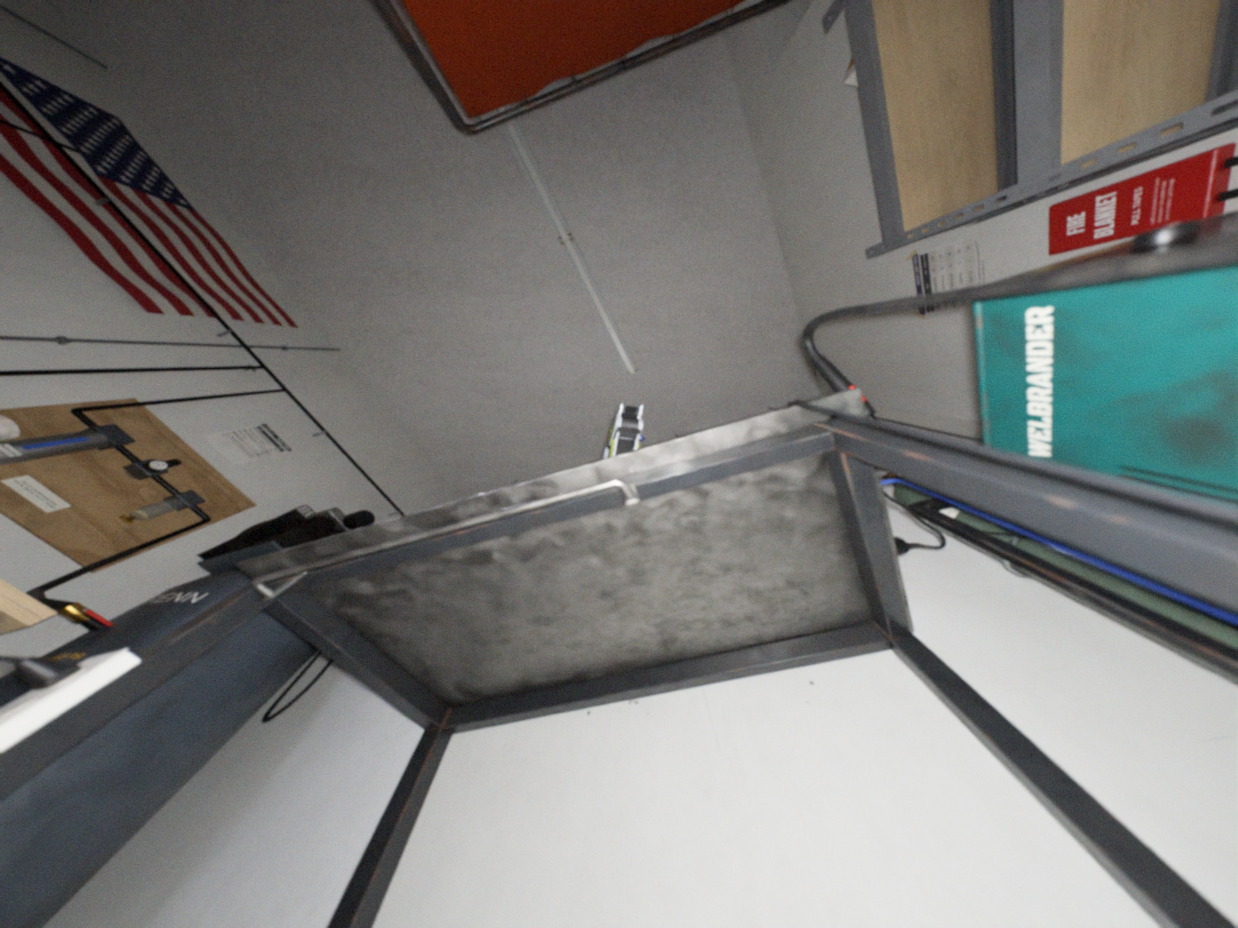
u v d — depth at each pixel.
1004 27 0.908
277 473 1.732
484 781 0.729
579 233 2.232
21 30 1.619
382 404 2.703
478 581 0.671
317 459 1.970
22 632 0.929
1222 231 0.302
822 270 2.007
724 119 2.000
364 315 2.432
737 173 2.105
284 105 1.966
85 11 1.808
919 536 1.008
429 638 0.738
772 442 0.519
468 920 0.540
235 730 0.855
